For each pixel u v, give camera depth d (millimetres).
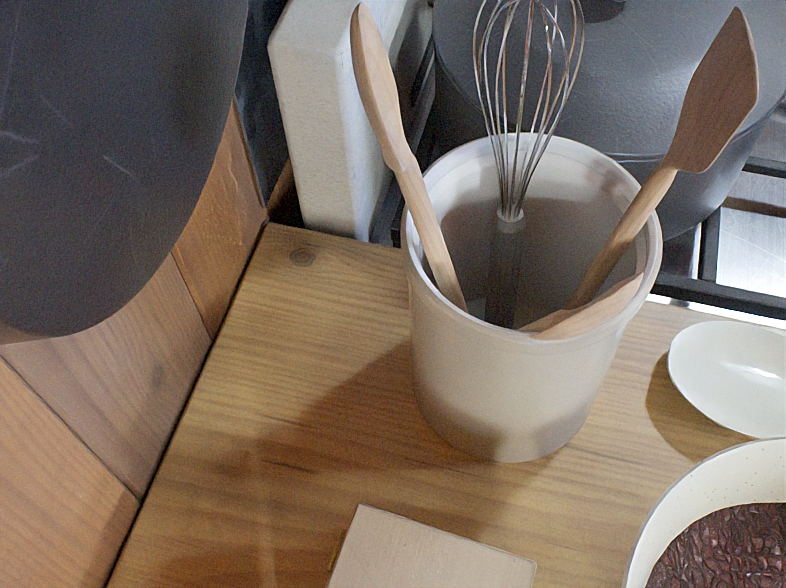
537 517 524
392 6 593
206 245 562
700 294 619
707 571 452
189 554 515
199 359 594
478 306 599
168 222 359
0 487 384
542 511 526
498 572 426
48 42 236
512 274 518
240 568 510
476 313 596
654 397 569
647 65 554
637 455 546
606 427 557
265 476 543
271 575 507
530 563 428
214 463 548
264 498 534
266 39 577
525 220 492
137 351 494
